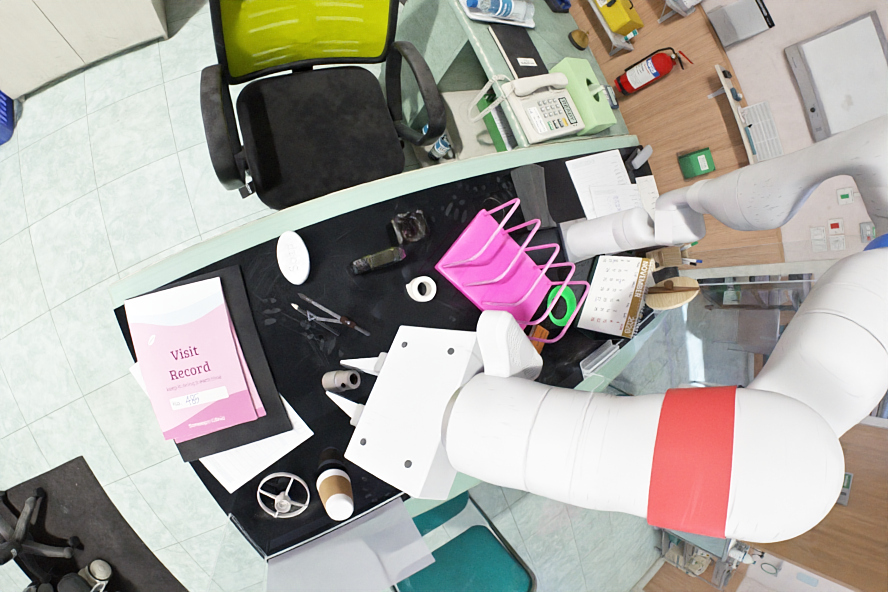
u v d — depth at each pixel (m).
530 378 0.232
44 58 0.532
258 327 0.489
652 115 1.632
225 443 0.452
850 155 0.120
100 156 0.826
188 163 0.997
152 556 0.863
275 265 0.500
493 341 0.195
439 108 0.744
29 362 0.698
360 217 0.559
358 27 0.670
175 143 0.968
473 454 0.169
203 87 0.515
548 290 0.733
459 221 0.638
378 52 0.780
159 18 0.761
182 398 0.416
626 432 0.126
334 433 0.538
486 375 0.204
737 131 1.210
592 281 0.778
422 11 0.812
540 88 0.714
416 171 0.611
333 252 0.540
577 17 1.663
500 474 0.161
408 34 0.938
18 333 0.677
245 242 0.486
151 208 0.943
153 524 0.893
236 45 0.548
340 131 0.835
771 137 1.051
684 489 0.094
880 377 0.066
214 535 1.005
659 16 1.220
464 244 0.623
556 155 0.764
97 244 0.848
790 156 0.199
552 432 0.148
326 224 0.534
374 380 0.569
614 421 0.134
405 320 0.593
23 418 0.665
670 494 0.098
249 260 0.482
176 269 0.437
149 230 0.944
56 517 0.677
